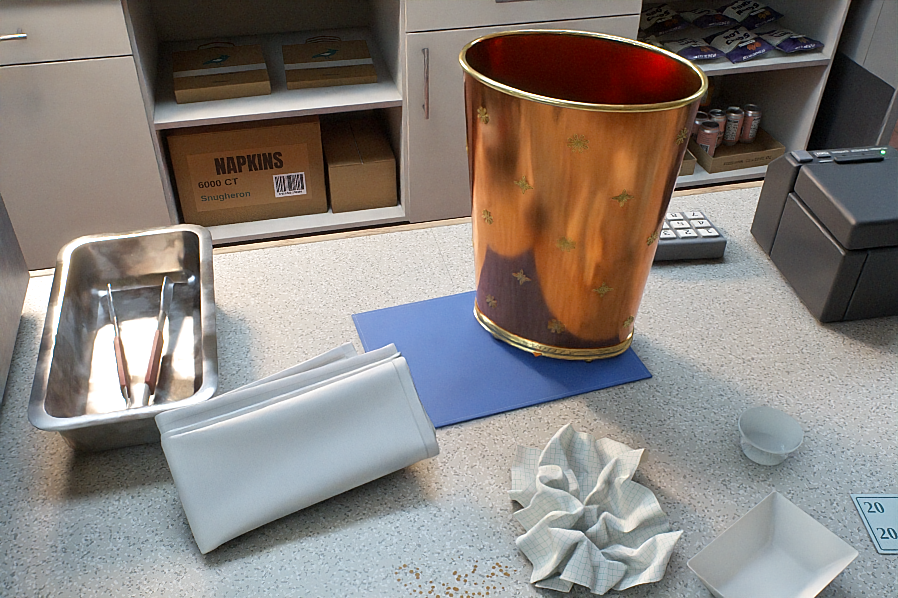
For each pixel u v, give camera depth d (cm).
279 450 78.6
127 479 83.1
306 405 79.6
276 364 95.9
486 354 97.2
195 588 73.9
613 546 76.9
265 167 249.1
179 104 234.9
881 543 78.0
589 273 86.7
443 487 82.7
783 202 107.1
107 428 82.7
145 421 83.3
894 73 251.4
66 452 85.7
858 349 98.8
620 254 85.3
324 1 273.1
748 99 310.2
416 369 95.1
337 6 275.0
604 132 75.6
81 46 208.1
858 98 267.6
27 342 98.4
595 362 96.3
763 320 102.7
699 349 98.6
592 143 76.5
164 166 236.7
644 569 75.0
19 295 98.2
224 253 112.6
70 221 235.4
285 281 107.8
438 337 99.4
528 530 78.3
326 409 79.9
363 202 263.0
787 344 99.4
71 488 82.2
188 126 228.7
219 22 269.4
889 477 84.2
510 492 79.1
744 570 75.8
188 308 103.2
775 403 91.9
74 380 91.9
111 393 91.9
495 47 87.0
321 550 77.0
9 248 97.0
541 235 84.9
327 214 262.6
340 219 260.5
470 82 80.4
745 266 111.2
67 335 93.2
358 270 109.8
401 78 235.2
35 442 86.6
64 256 100.5
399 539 78.0
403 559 76.4
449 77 235.6
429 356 96.8
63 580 74.4
